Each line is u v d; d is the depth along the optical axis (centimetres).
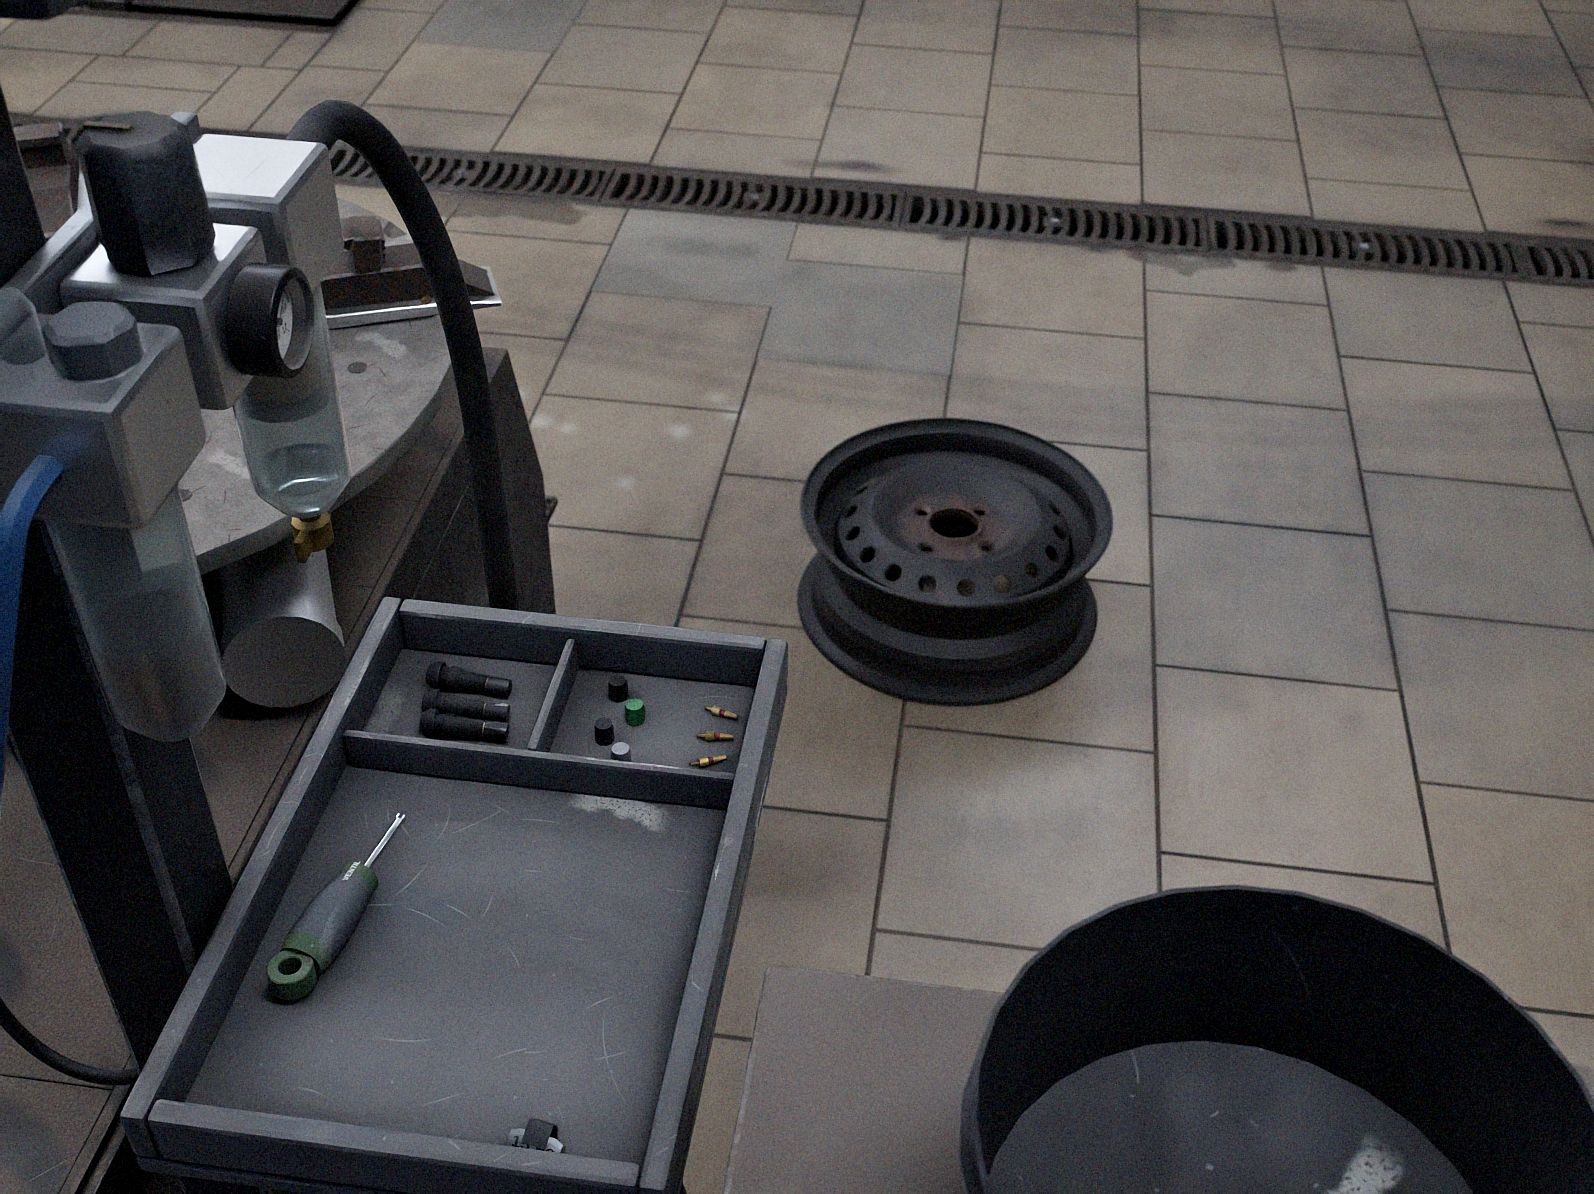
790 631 206.8
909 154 306.1
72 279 59.3
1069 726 195.1
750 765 87.4
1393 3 365.9
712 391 246.4
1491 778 190.1
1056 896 176.0
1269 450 237.8
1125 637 207.1
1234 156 308.0
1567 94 331.5
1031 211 290.5
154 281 59.3
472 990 80.0
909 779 188.3
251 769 115.5
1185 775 189.5
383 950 81.7
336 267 129.2
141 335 56.6
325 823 87.8
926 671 196.8
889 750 191.6
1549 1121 51.3
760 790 88.6
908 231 284.3
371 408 122.0
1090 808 185.5
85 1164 92.8
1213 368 253.6
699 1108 156.1
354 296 129.7
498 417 156.0
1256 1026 58.7
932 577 215.1
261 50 335.8
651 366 251.2
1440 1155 56.2
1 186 57.2
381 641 94.3
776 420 241.1
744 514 224.4
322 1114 74.9
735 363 252.3
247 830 111.4
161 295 58.9
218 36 340.6
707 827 88.1
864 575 197.5
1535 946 172.2
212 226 60.3
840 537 202.2
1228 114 321.6
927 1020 67.1
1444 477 233.6
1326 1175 57.0
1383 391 249.8
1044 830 182.9
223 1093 75.6
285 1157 71.4
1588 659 205.6
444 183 296.4
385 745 89.3
